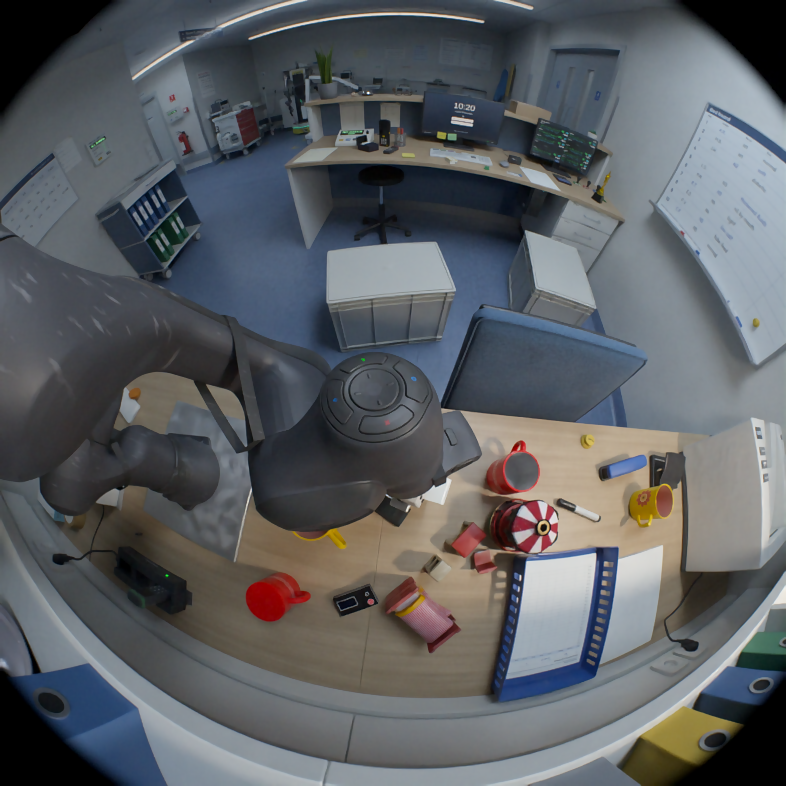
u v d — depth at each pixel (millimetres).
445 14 1362
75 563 311
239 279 1822
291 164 1257
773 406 319
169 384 625
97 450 222
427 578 462
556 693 277
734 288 482
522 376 565
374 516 515
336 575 461
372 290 1190
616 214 1189
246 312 1676
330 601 437
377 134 1515
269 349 227
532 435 588
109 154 819
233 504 500
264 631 393
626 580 406
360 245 1960
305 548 481
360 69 3025
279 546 479
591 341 432
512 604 410
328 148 1368
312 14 1197
